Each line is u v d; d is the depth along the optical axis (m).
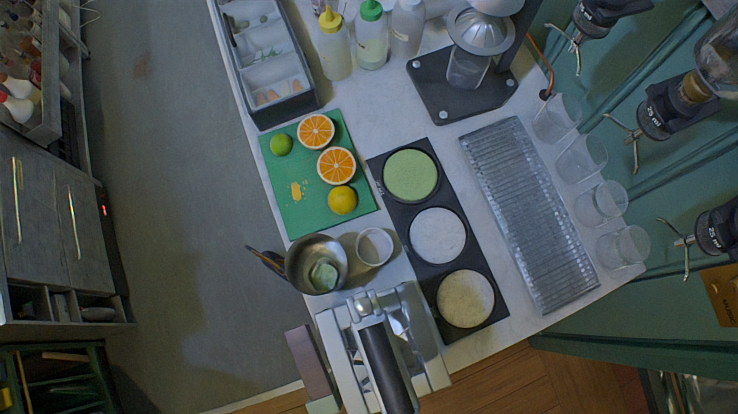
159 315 1.687
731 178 0.498
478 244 0.795
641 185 0.722
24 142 1.265
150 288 1.719
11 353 1.050
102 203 1.746
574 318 1.202
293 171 0.832
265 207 1.810
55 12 1.520
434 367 0.612
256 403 1.590
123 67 2.030
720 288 0.564
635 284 0.837
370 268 0.792
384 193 0.824
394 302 0.639
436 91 0.868
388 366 0.394
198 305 1.700
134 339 1.658
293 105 0.821
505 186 0.828
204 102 1.954
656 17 0.527
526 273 0.781
